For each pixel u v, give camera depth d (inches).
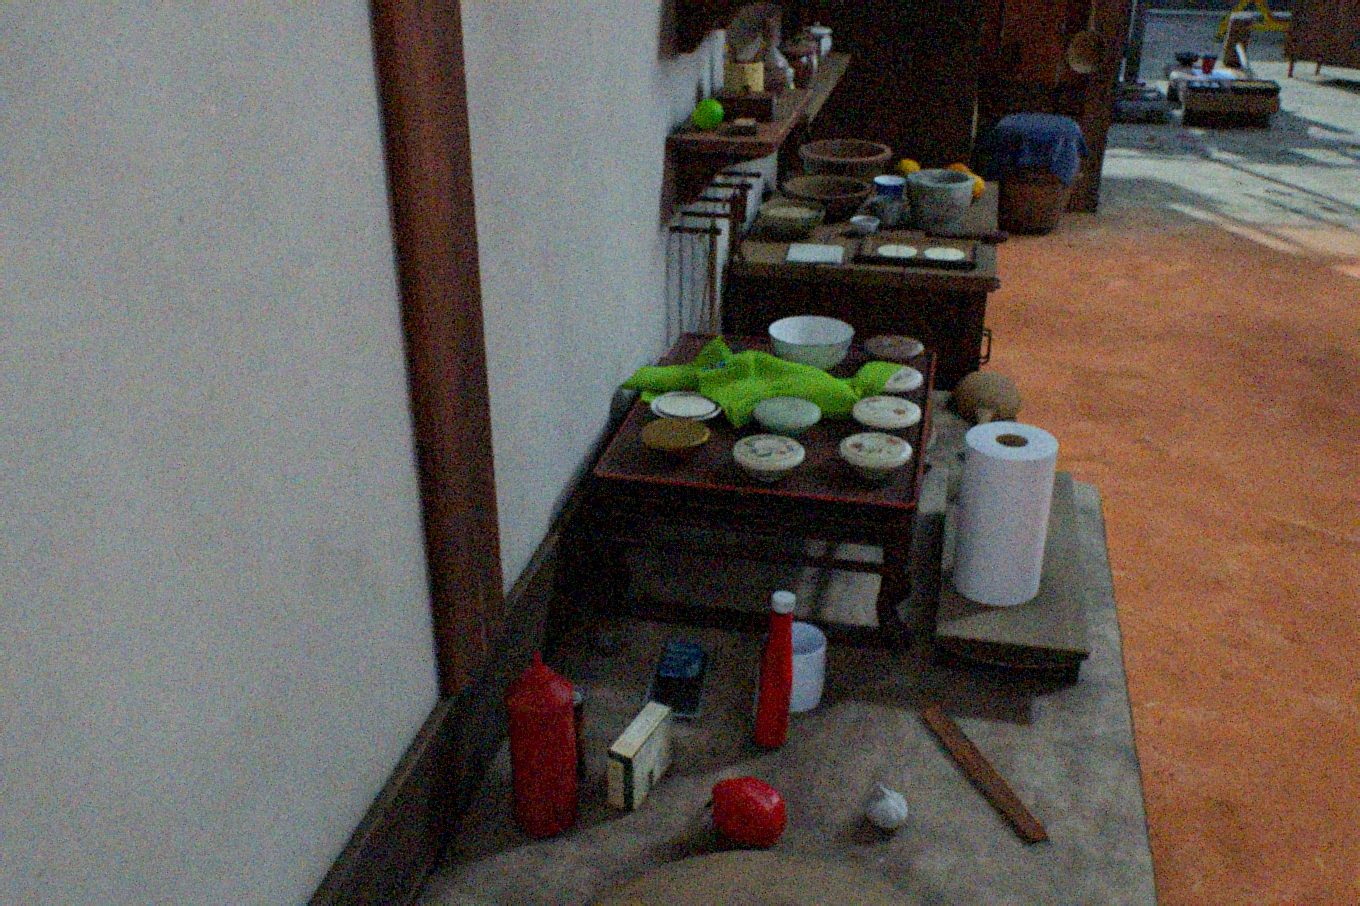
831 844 60.06
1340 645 104.62
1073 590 73.28
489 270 60.21
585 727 67.94
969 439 70.22
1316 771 90.70
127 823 36.40
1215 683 100.05
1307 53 333.79
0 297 29.64
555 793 59.59
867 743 66.68
